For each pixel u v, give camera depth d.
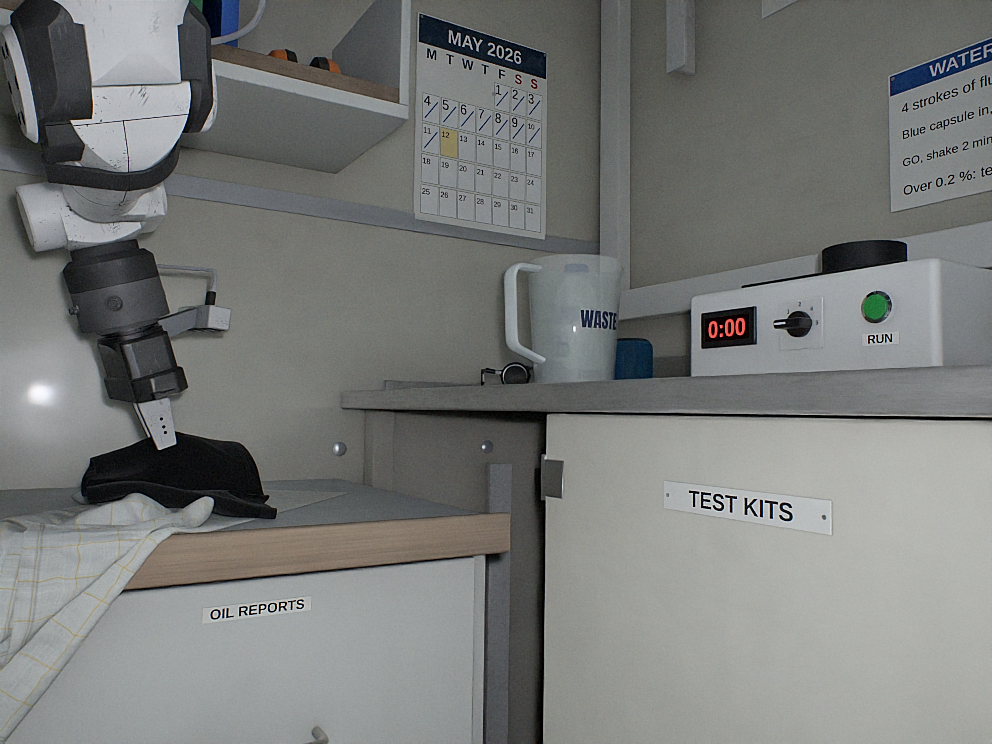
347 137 1.138
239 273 1.227
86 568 0.588
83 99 0.495
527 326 1.521
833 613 0.522
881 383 0.474
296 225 1.280
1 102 1.020
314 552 0.711
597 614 0.737
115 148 0.547
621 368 1.307
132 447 0.799
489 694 1.383
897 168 1.088
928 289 0.629
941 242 0.999
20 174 1.071
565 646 0.778
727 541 0.604
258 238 1.246
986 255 0.950
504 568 1.411
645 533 0.685
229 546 0.671
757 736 0.572
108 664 0.649
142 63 0.490
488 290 1.476
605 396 0.702
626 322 1.581
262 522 0.783
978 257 0.958
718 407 0.586
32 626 0.558
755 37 1.321
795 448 0.554
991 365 0.420
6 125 1.065
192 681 0.684
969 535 0.449
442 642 0.818
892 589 0.487
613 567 0.720
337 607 0.758
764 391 0.550
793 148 1.245
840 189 1.168
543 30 1.572
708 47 1.415
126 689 0.656
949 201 1.026
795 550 0.550
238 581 0.711
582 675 0.753
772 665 0.563
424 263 1.405
